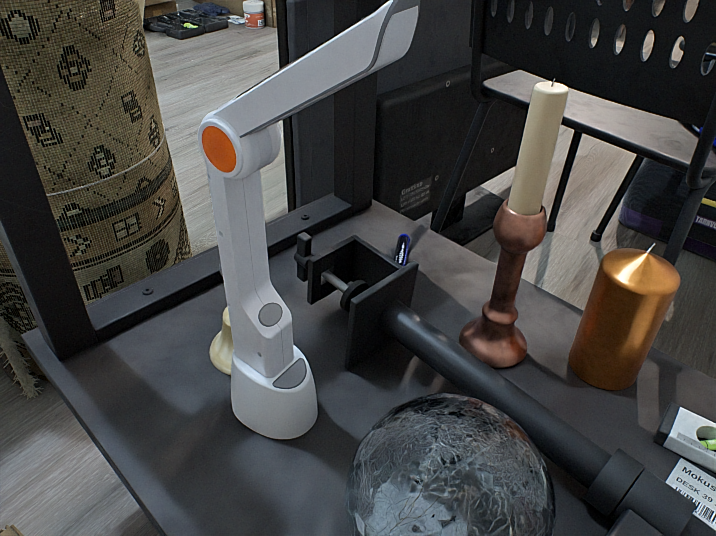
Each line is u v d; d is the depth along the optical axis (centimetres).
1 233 51.9
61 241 54.0
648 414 56.3
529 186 49.9
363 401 56.7
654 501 43.4
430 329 56.1
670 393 58.5
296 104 32.4
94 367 59.3
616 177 161.3
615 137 74.3
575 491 49.4
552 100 45.3
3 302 85.8
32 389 92.4
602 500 45.1
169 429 53.4
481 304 68.9
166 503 47.6
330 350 62.1
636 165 122.7
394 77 101.9
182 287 67.3
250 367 50.7
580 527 46.8
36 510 78.5
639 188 133.0
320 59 29.9
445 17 104.3
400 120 102.5
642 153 72.1
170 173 93.3
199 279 68.6
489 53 82.5
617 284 52.0
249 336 48.3
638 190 133.3
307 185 97.0
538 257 129.3
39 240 52.4
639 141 73.1
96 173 78.0
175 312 66.4
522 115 133.6
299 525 46.3
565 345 63.7
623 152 174.5
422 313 67.4
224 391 57.2
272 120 34.2
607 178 160.7
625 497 44.2
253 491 48.6
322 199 87.8
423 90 104.0
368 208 86.0
